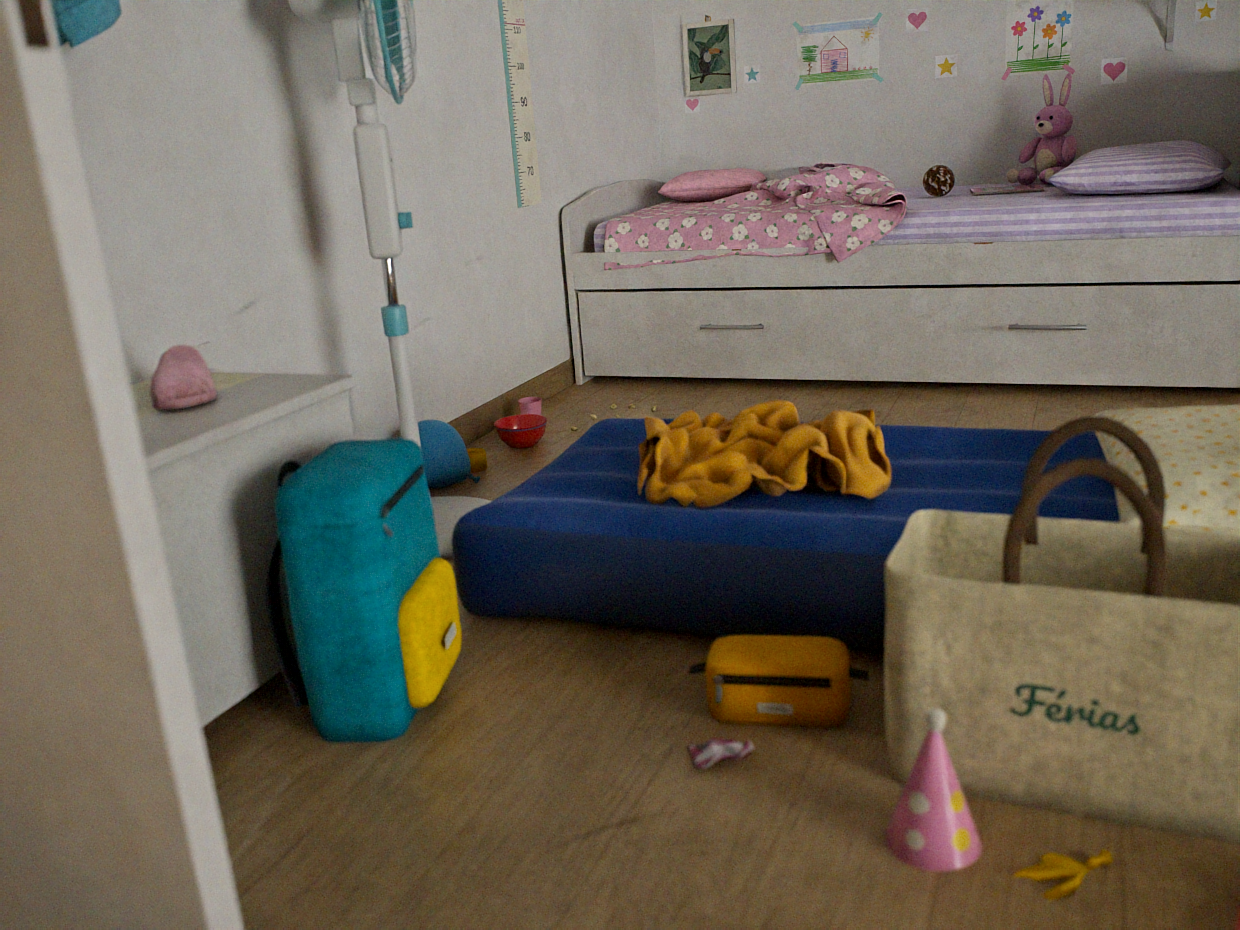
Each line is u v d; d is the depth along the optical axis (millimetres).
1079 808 1336
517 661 1839
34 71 748
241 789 1535
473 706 1707
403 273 2805
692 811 1410
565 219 3564
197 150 2145
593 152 3820
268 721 1710
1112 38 3705
